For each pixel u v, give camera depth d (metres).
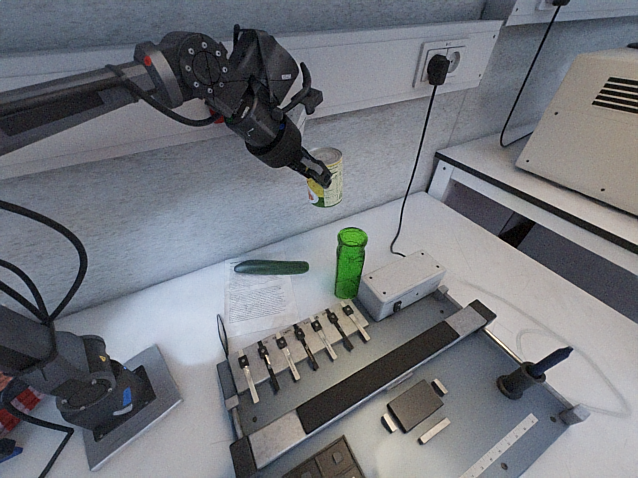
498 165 0.763
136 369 0.482
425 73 0.544
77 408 0.344
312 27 0.471
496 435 0.389
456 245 0.732
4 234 0.447
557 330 0.538
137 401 0.435
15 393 0.440
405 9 0.528
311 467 0.363
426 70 0.541
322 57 0.441
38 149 0.346
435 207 0.868
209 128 0.429
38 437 0.423
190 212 0.583
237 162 0.562
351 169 0.729
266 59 0.292
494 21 0.561
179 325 0.567
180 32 0.250
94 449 0.398
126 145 0.390
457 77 0.595
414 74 0.547
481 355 0.477
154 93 0.244
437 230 0.781
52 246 0.494
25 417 0.370
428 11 0.553
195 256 0.663
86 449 0.398
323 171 0.408
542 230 1.314
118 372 0.397
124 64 0.235
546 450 0.396
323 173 0.408
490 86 0.784
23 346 0.276
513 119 0.949
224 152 0.536
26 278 0.341
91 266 0.553
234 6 0.404
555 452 0.394
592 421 0.421
